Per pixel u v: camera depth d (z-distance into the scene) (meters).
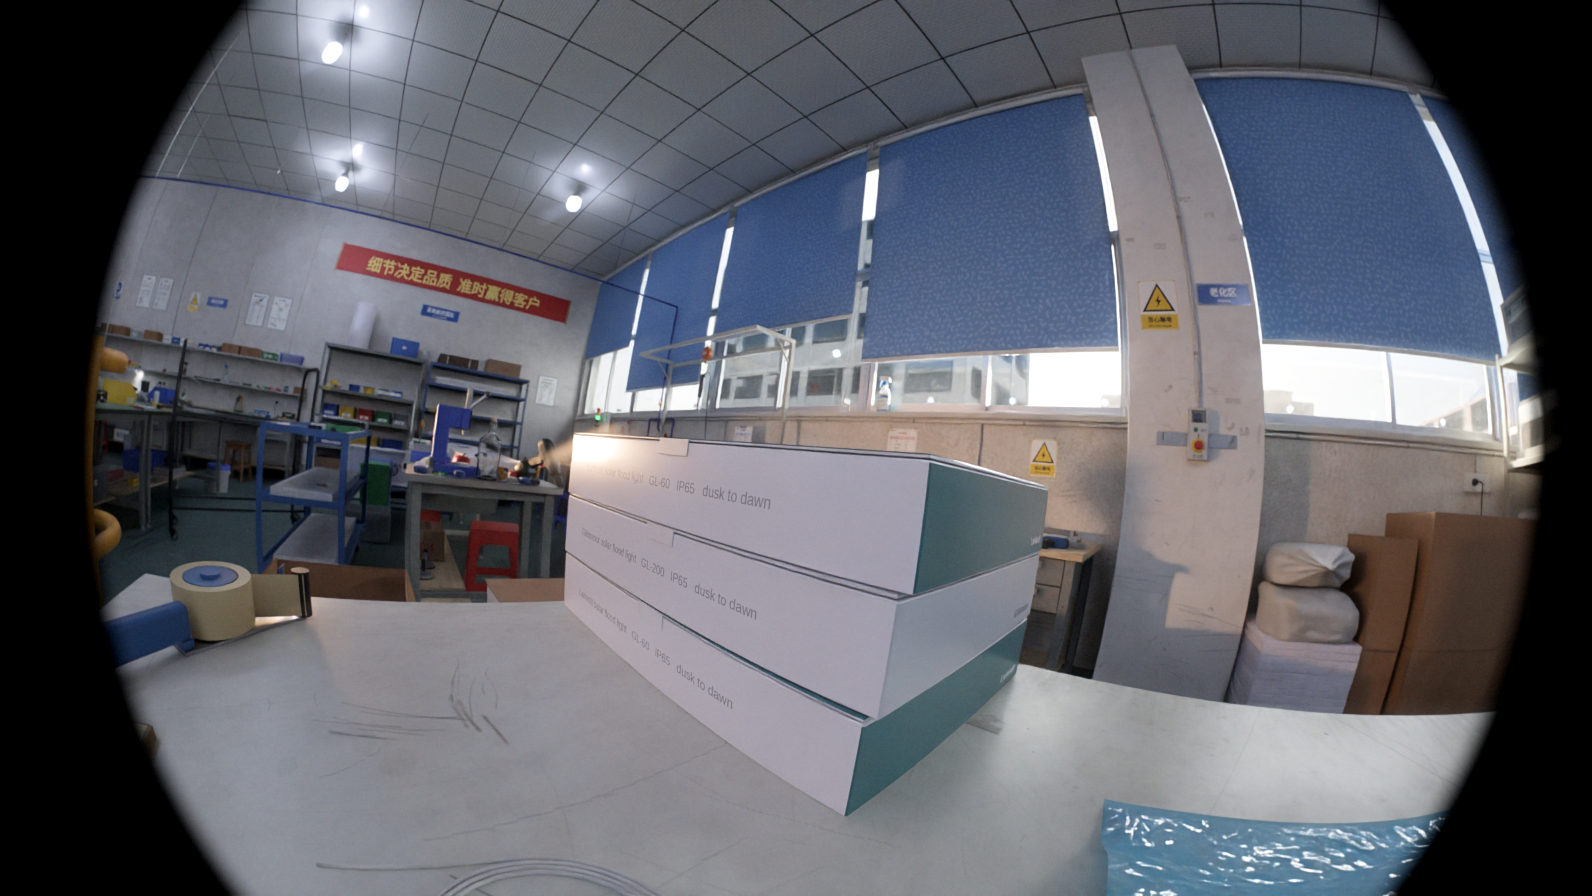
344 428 1.897
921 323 2.808
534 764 0.247
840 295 3.280
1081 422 2.158
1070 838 0.216
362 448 3.255
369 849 0.105
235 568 0.212
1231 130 1.459
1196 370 1.533
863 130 3.090
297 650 0.229
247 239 2.406
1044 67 2.041
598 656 0.461
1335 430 1.214
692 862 0.195
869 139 3.194
